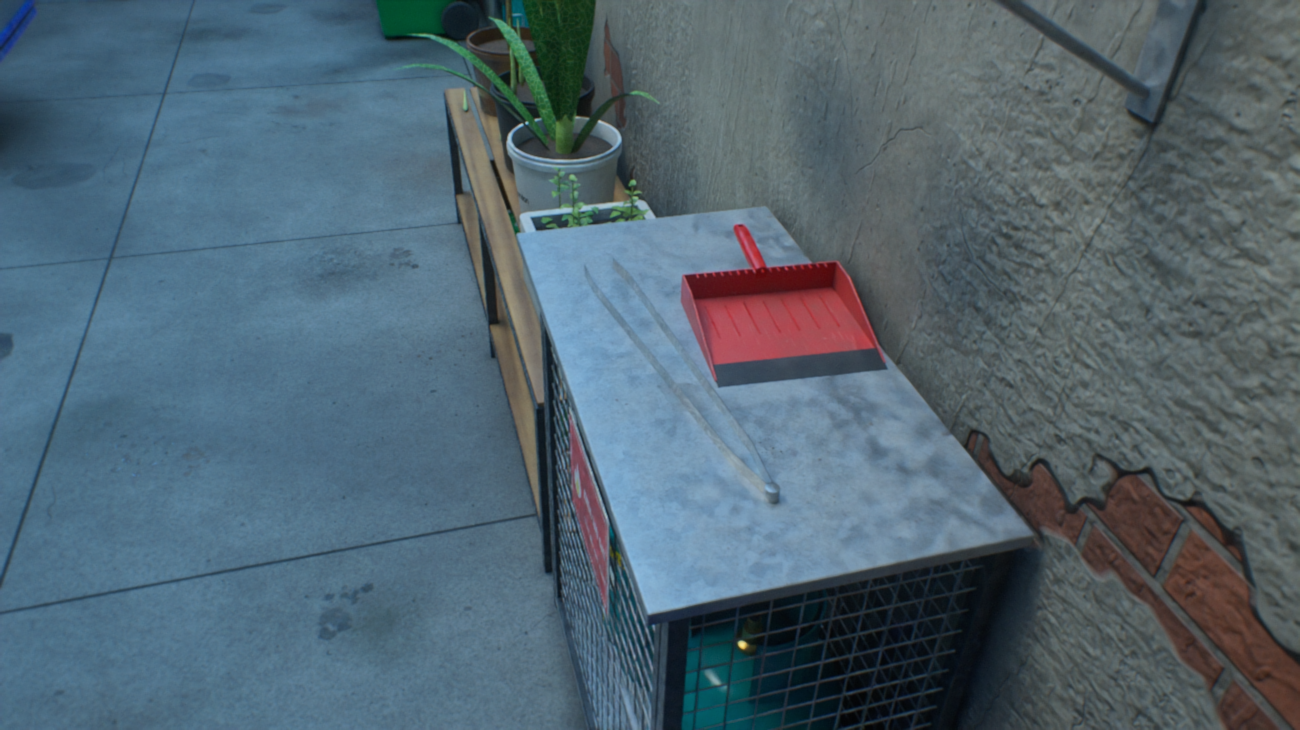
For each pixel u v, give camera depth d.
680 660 1.061
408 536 2.278
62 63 4.735
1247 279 0.777
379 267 3.271
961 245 1.157
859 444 1.186
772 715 1.390
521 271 2.310
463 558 2.227
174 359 2.820
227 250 3.335
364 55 4.971
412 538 2.273
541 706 1.919
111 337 2.901
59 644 2.016
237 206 3.598
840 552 1.041
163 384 2.724
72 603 2.101
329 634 2.047
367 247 3.378
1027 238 1.035
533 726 1.883
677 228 1.628
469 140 2.925
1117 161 0.894
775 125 1.654
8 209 3.526
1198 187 0.810
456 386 2.749
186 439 2.538
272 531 2.281
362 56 4.958
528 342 2.071
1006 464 1.132
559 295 1.447
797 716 1.402
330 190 3.726
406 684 1.953
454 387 2.745
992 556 1.116
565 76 2.217
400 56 4.976
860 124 1.359
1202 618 0.874
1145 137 0.858
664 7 2.176
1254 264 0.769
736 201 1.895
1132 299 0.900
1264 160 0.748
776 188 1.688
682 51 2.094
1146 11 0.838
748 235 1.493
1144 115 0.848
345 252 3.346
